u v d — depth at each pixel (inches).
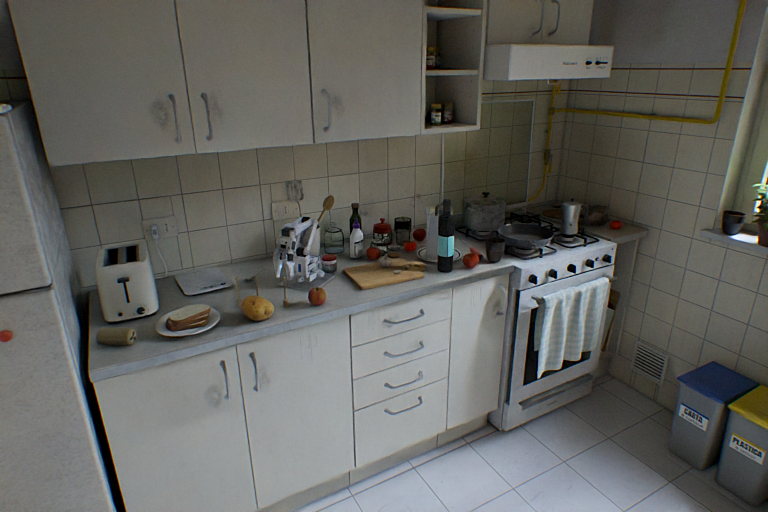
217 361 60.64
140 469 60.00
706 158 84.72
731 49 77.19
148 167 71.04
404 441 81.65
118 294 61.09
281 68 63.25
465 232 97.08
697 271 89.55
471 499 79.47
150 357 55.66
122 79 55.17
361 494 80.61
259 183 79.77
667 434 92.97
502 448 89.98
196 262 78.64
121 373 54.55
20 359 48.19
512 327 85.16
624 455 88.09
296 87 64.93
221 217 78.40
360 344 71.13
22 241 45.29
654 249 96.10
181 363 58.43
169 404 59.27
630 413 98.66
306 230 72.96
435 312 76.15
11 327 46.97
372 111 71.34
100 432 60.87
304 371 67.47
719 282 86.51
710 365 87.22
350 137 70.89
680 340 94.77
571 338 87.63
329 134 69.19
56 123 53.44
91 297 69.95
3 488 51.08
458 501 79.13
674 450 87.85
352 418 74.43
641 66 91.82
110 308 61.30
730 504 78.10
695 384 82.10
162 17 55.23
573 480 82.90
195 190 75.20
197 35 57.47
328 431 72.88
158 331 59.35
